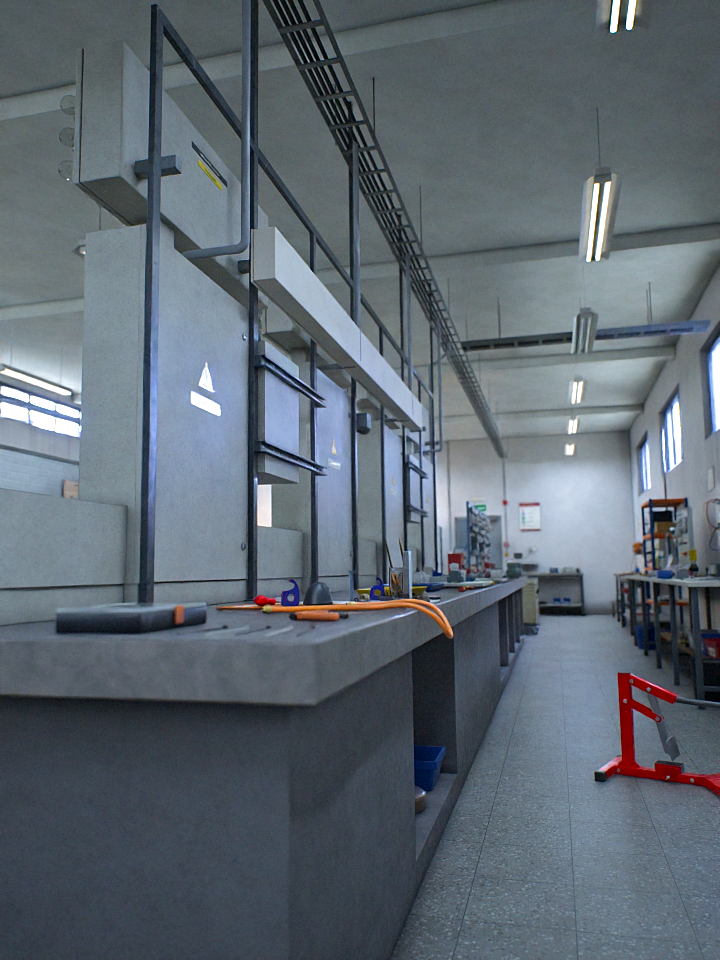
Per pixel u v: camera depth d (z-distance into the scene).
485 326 8.864
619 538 15.516
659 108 4.690
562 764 3.683
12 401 10.258
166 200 2.501
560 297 7.946
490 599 4.271
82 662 1.265
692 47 4.143
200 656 1.212
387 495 5.243
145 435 2.118
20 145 5.002
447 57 3.991
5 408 13.859
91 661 1.261
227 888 1.234
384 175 5.443
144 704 1.304
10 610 1.648
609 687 6.024
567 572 15.502
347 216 6.066
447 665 3.229
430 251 6.754
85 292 2.217
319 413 3.768
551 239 6.540
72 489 7.465
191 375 2.430
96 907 1.288
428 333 9.098
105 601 1.996
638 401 12.991
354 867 1.582
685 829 2.751
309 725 1.337
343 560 4.087
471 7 3.812
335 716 1.493
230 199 3.019
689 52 4.183
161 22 2.283
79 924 1.293
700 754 3.843
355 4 3.795
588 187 4.579
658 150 5.164
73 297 7.760
